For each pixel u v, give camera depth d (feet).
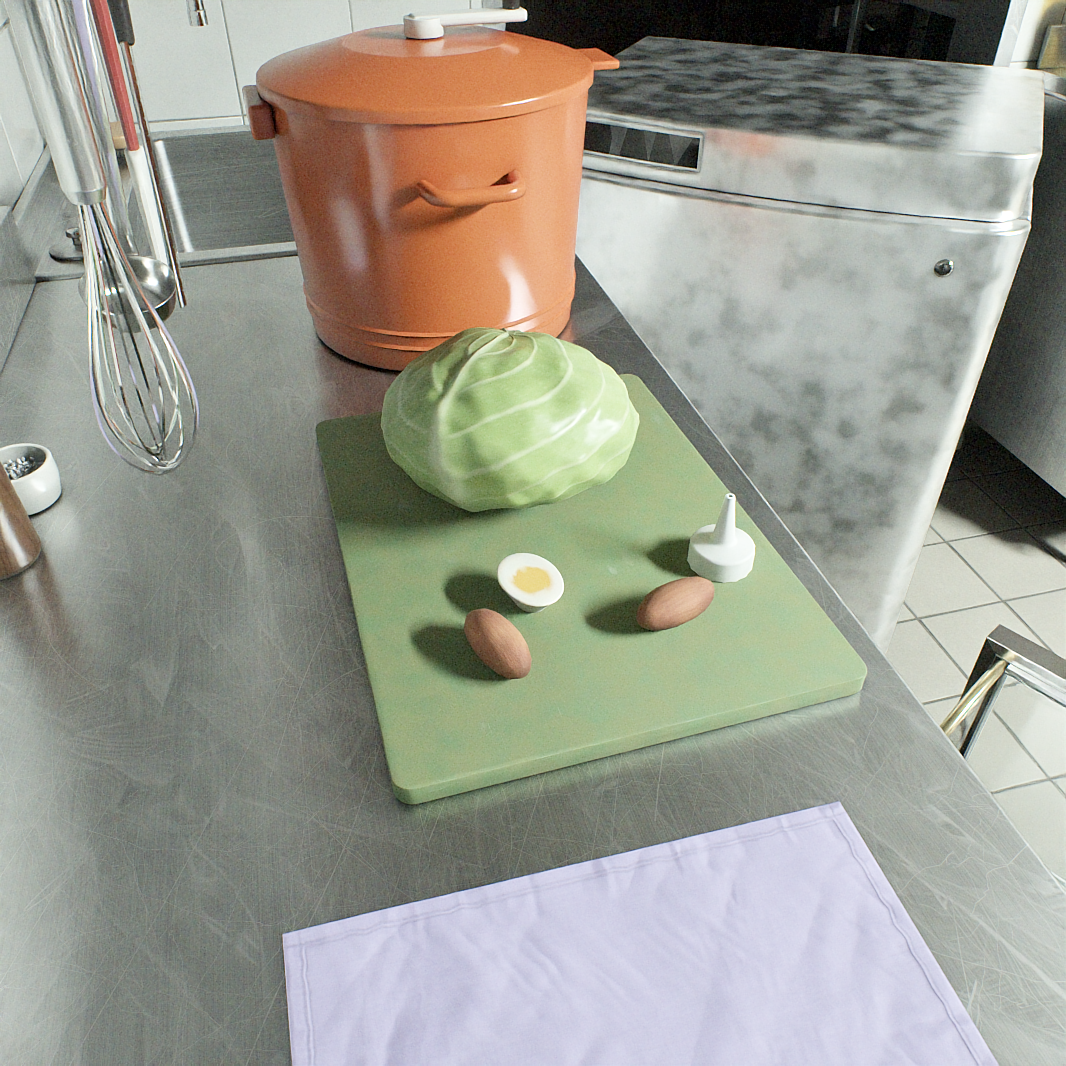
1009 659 3.931
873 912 1.516
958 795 1.699
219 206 5.236
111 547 2.269
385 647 1.932
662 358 5.014
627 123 4.503
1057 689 3.817
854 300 4.421
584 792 1.708
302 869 1.587
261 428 2.692
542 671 1.878
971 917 1.514
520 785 1.721
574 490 2.138
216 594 2.134
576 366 2.092
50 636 2.029
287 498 2.424
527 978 1.434
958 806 1.680
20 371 2.966
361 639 1.953
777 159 4.264
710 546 2.083
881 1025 1.376
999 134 4.181
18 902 1.540
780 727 1.825
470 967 1.448
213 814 1.673
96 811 1.679
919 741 1.796
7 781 1.730
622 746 1.762
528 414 1.955
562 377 2.035
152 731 1.822
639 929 1.496
